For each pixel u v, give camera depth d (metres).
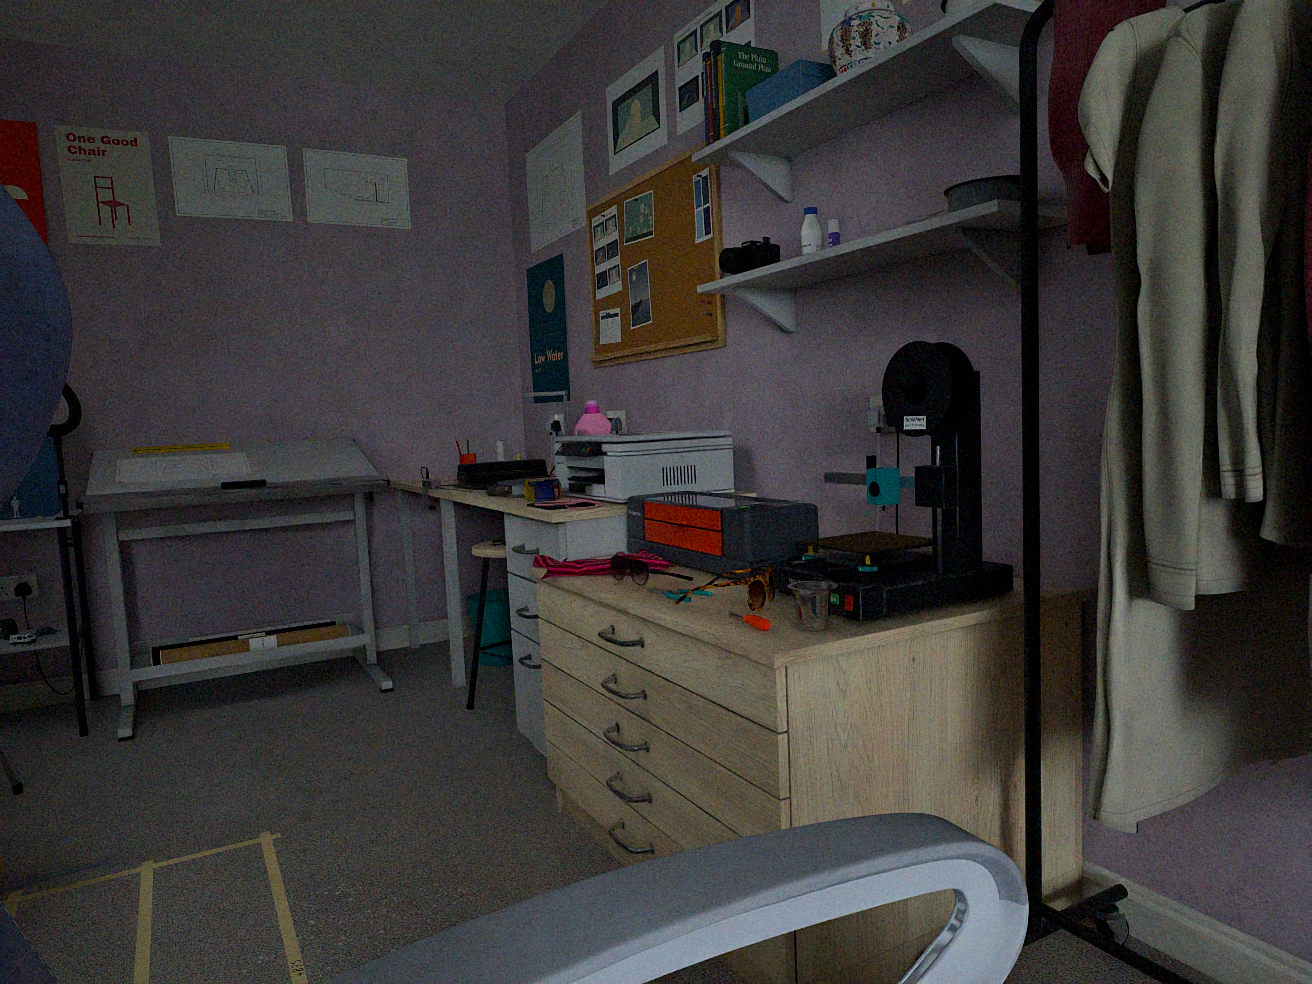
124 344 3.362
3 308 0.325
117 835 2.186
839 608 1.460
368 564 3.472
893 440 2.033
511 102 3.935
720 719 1.443
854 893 0.565
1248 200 0.856
